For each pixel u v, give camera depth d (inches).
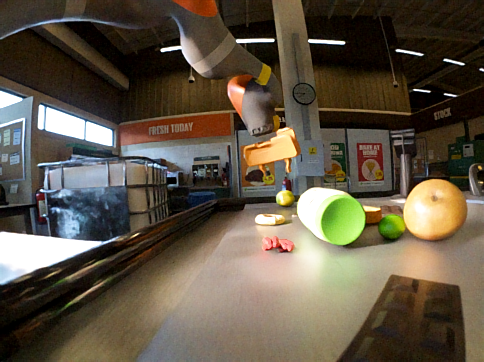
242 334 4.60
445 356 2.55
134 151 261.18
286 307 5.66
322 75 249.99
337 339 4.02
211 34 16.07
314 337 4.22
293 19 115.23
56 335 4.41
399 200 24.26
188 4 13.19
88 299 6.37
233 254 10.73
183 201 261.80
